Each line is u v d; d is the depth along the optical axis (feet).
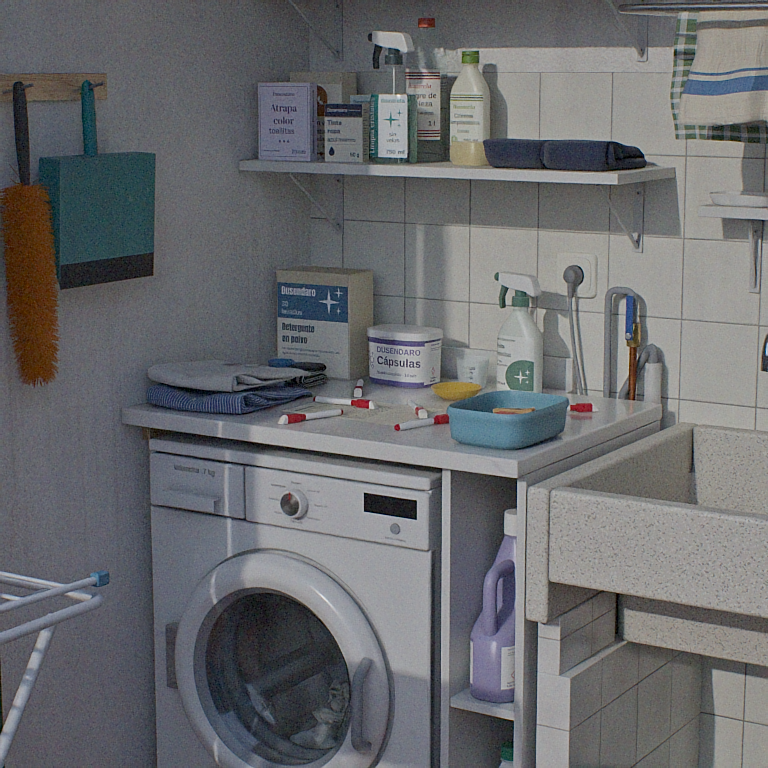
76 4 9.923
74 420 10.239
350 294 11.369
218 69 11.065
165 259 10.801
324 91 11.453
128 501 10.719
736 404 10.614
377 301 11.882
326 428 9.947
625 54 10.661
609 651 9.781
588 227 10.965
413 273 11.697
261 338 11.723
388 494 9.656
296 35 11.734
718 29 8.950
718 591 8.638
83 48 10.006
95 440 10.411
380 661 9.804
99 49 10.120
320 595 9.852
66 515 10.257
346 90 11.441
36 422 9.970
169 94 10.685
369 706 9.784
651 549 8.800
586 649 9.648
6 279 9.582
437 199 11.515
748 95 8.880
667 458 10.360
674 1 10.444
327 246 12.033
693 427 10.673
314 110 11.238
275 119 11.302
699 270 10.613
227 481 10.248
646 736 10.321
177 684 10.534
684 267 10.662
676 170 10.597
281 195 11.762
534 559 9.170
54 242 9.629
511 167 10.396
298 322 11.580
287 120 11.264
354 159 11.122
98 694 10.649
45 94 9.726
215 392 10.641
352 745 9.716
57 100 9.815
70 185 9.614
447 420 10.078
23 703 6.551
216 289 11.260
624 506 8.845
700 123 9.071
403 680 9.811
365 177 11.787
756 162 10.322
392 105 10.732
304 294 11.524
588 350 11.091
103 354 10.399
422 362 11.152
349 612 9.815
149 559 10.943
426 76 10.972
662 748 10.551
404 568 9.696
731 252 10.488
